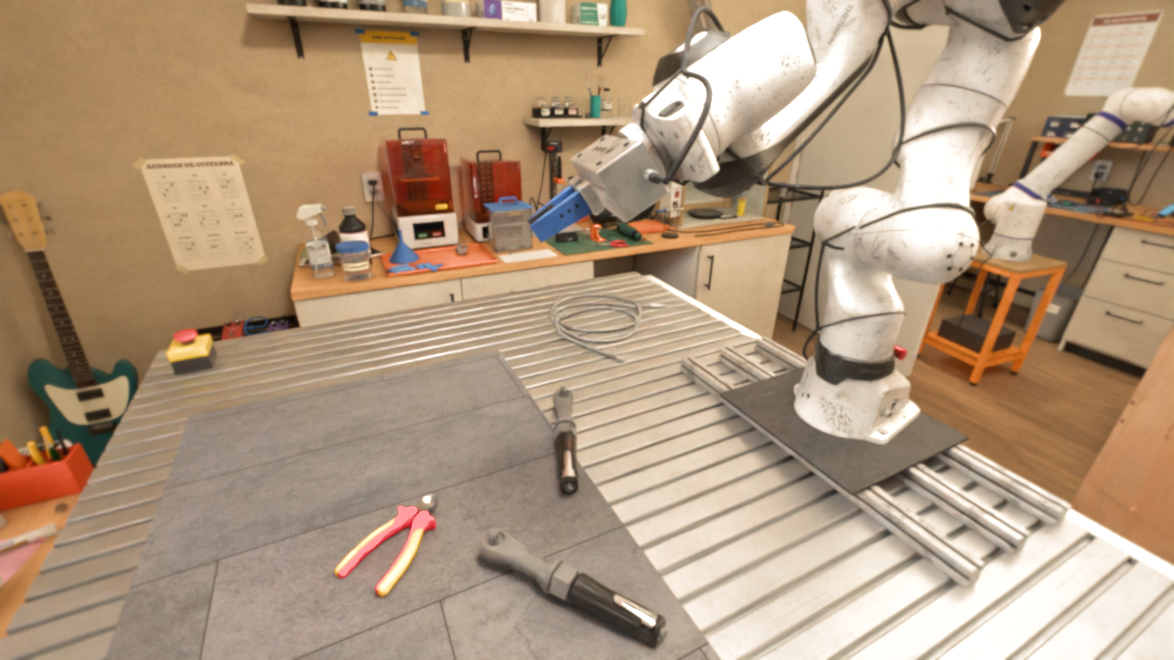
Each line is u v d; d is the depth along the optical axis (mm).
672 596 615
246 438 879
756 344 1223
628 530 706
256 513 726
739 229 2408
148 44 1685
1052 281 2533
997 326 2499
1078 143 2400
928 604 610
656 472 813
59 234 1780
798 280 3271
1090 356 2928
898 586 631
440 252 2020
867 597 617
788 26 464
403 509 706
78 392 1803
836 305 799
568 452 796
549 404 984
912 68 2406
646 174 443
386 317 1343
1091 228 3245
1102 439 2261
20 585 905
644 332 1277
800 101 593
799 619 590
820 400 854
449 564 652
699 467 826
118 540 682
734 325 1327
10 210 1640
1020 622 590
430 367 1106
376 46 1954
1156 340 2634
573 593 583
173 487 771
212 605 598
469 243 2150
